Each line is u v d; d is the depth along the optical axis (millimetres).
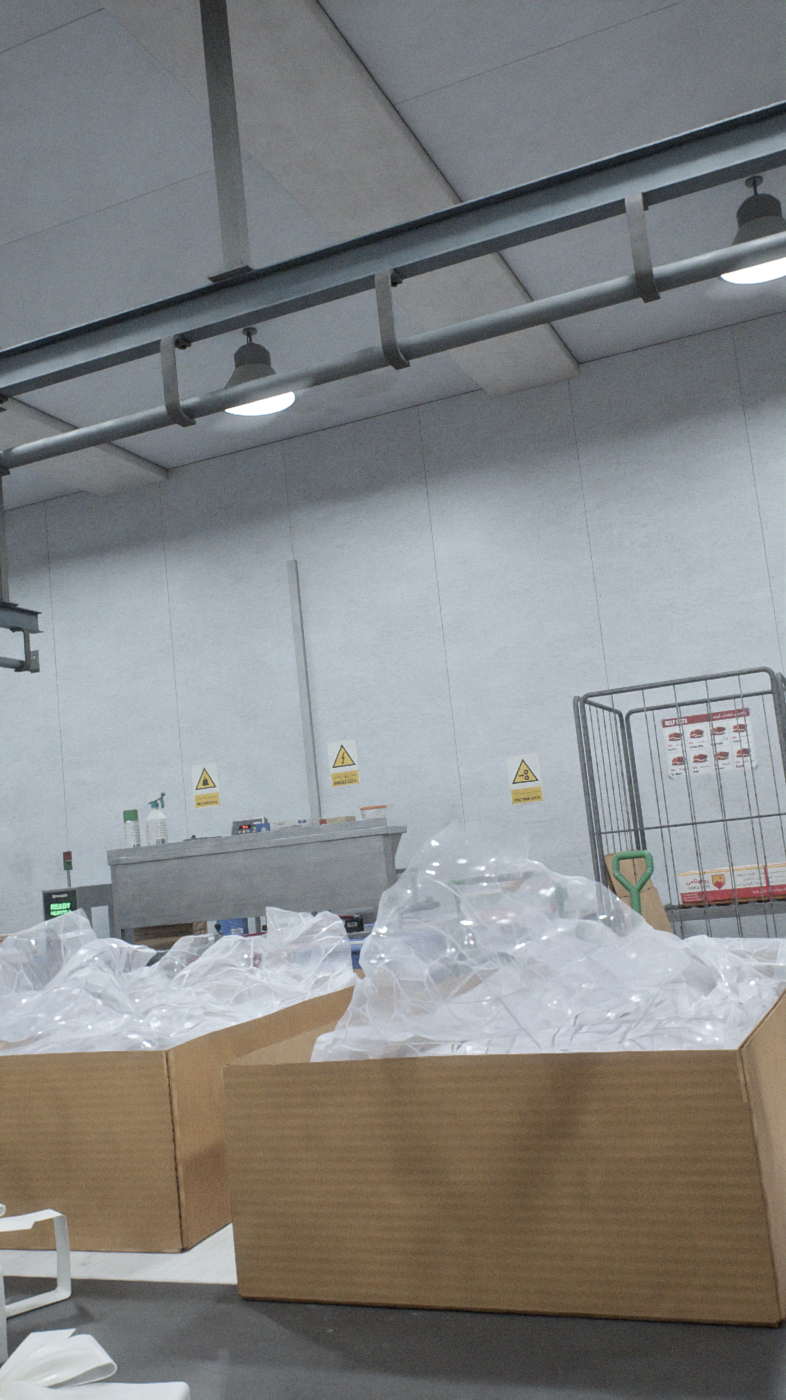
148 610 8550
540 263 6126
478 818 7474
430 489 7787
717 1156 740
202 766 8267
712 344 7162
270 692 8115
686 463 7162
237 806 8138
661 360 7273
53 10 4019
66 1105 1038
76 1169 1029
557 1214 777
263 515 8252
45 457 3607
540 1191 783
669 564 7150
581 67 4605
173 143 4810
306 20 4076
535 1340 741
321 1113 849
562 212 3042
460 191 5380
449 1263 803
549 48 4476
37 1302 902
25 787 8835
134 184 5063
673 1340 720
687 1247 743
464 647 7605
